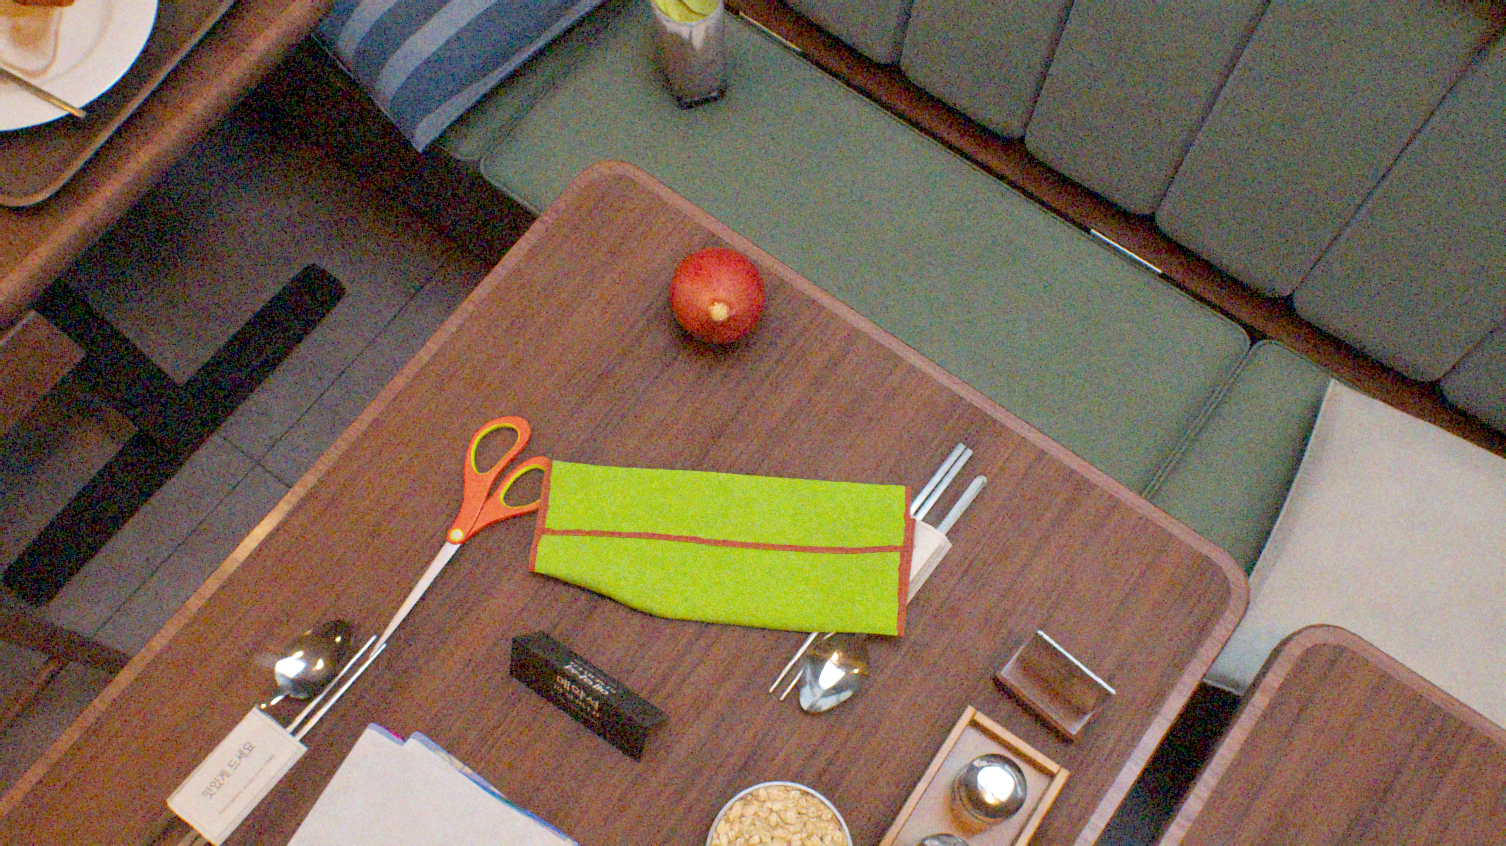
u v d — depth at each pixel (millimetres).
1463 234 1135
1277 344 1362
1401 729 948
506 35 1389
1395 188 1146
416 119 1370
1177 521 998
